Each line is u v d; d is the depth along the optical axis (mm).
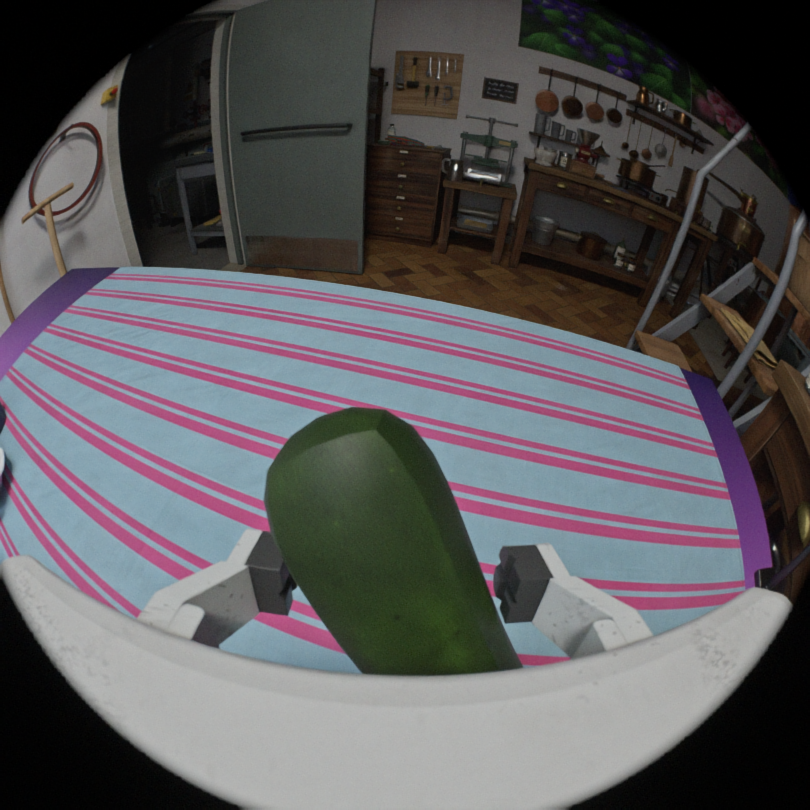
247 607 72
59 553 221
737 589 239
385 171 2342
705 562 275
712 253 2339
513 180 2627
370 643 64
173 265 2412
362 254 2173
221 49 1140
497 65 1890
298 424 390
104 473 307
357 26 1085
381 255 2566
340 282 2200
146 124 2601
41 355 444
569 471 368
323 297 595
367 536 61
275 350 482
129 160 3003
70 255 938
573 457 382
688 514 324
